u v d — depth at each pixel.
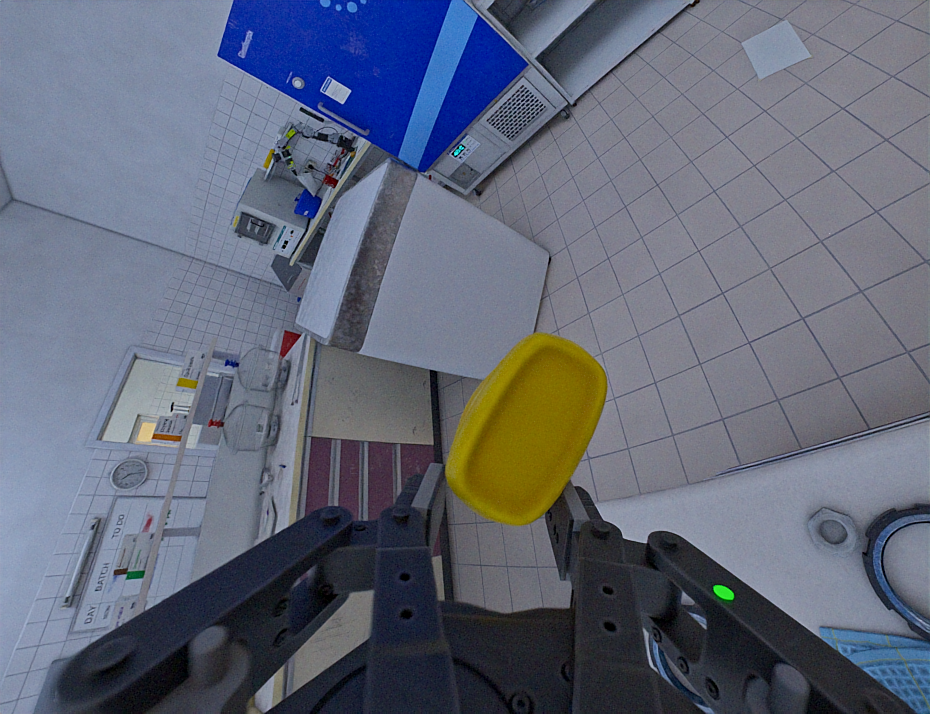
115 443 2.454
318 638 1.034
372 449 1.618
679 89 1.539
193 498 2.680
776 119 1.142
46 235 2.695
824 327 0.867
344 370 1.735
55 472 2.095
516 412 0.110
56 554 1.887
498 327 1.569
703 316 1.166
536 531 1.346
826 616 0.208
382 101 1.829
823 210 0.950
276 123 2.633
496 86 1.855
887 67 0.882
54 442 2.170
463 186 2.503
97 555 2.037
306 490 1.297
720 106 1.344
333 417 1.561
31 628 1.629
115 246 3.144
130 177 2.720
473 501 0.099
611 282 1.520
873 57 0.920
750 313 1.045
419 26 1.523
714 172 1.290
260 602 0.052
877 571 0.192
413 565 0.060
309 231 2.860
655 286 1.352
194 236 3.481
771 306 1.000
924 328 0.687
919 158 0.775
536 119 2.135
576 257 1.720
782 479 0.268
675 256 1.324
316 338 1.188
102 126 2.284
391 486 1.580
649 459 1.134
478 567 1.483
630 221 1.542
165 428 1.374
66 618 1.764
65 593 1.807
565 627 0.053
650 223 1.459
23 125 2.103
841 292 0.857
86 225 3.001
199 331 3.452
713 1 1.522
